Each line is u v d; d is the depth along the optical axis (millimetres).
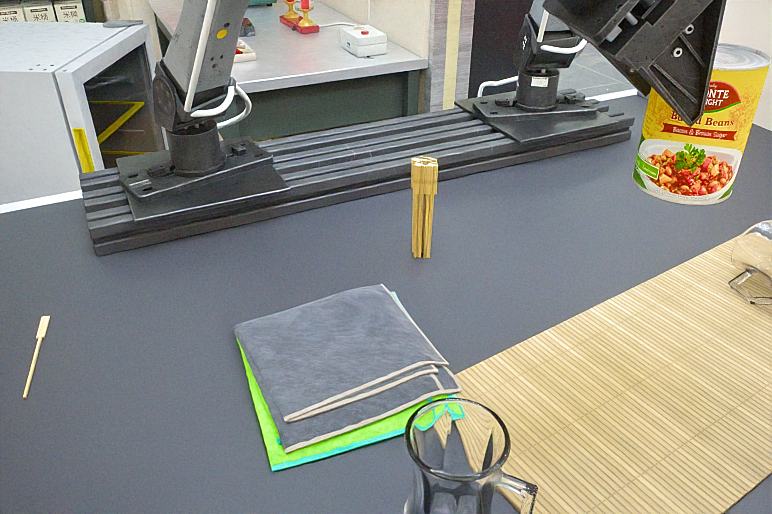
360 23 2104
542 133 959
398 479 494
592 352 612
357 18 2117
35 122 1560
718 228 817
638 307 671
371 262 748
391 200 877
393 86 1836
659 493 479
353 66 1710
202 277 721
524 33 954
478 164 941
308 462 508
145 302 682
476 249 773
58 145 1591
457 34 1762
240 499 479
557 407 552
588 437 524
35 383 580
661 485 485
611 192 900
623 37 389
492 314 667
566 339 628
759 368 593
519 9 2187
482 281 717
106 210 768
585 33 399
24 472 497
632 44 384
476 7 2114
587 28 397
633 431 530
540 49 922
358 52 1768
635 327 643
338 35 1982
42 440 524
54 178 1644
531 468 498
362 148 924
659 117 463
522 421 539
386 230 810
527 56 952
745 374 587
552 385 575
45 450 516
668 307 671
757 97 440
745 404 555
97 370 594
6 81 1507
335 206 862
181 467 503
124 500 477
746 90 429
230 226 813
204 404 559
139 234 768
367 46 1769
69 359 607
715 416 544
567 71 4337
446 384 564
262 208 823
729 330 640
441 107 1857
